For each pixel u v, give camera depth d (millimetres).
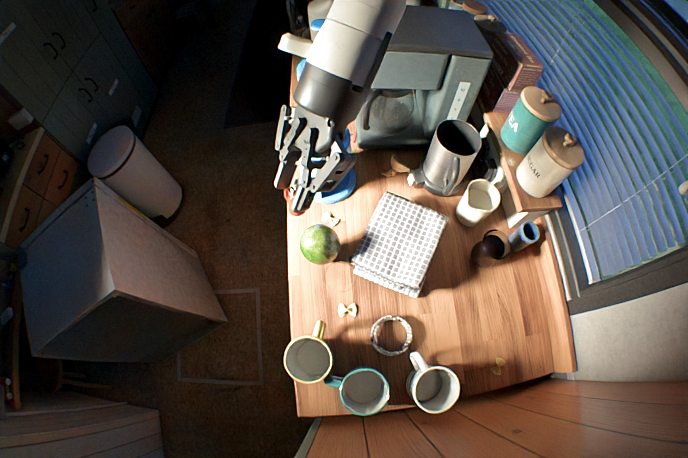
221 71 2147
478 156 657
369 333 568
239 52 2240
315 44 257
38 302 608
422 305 587
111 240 732
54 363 913
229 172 1762
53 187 1018
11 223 745
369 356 552
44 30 743
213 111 1968
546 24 465
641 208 347
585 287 490
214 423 1235
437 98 562
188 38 2412
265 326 1430
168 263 1094
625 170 373
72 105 1096
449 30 457
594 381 403
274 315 1451
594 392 347
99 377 1273
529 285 597
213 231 1618
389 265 557
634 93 308
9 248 741
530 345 548
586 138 445
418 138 690
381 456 323
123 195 1291
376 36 243
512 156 562
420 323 574
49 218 717
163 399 1263
